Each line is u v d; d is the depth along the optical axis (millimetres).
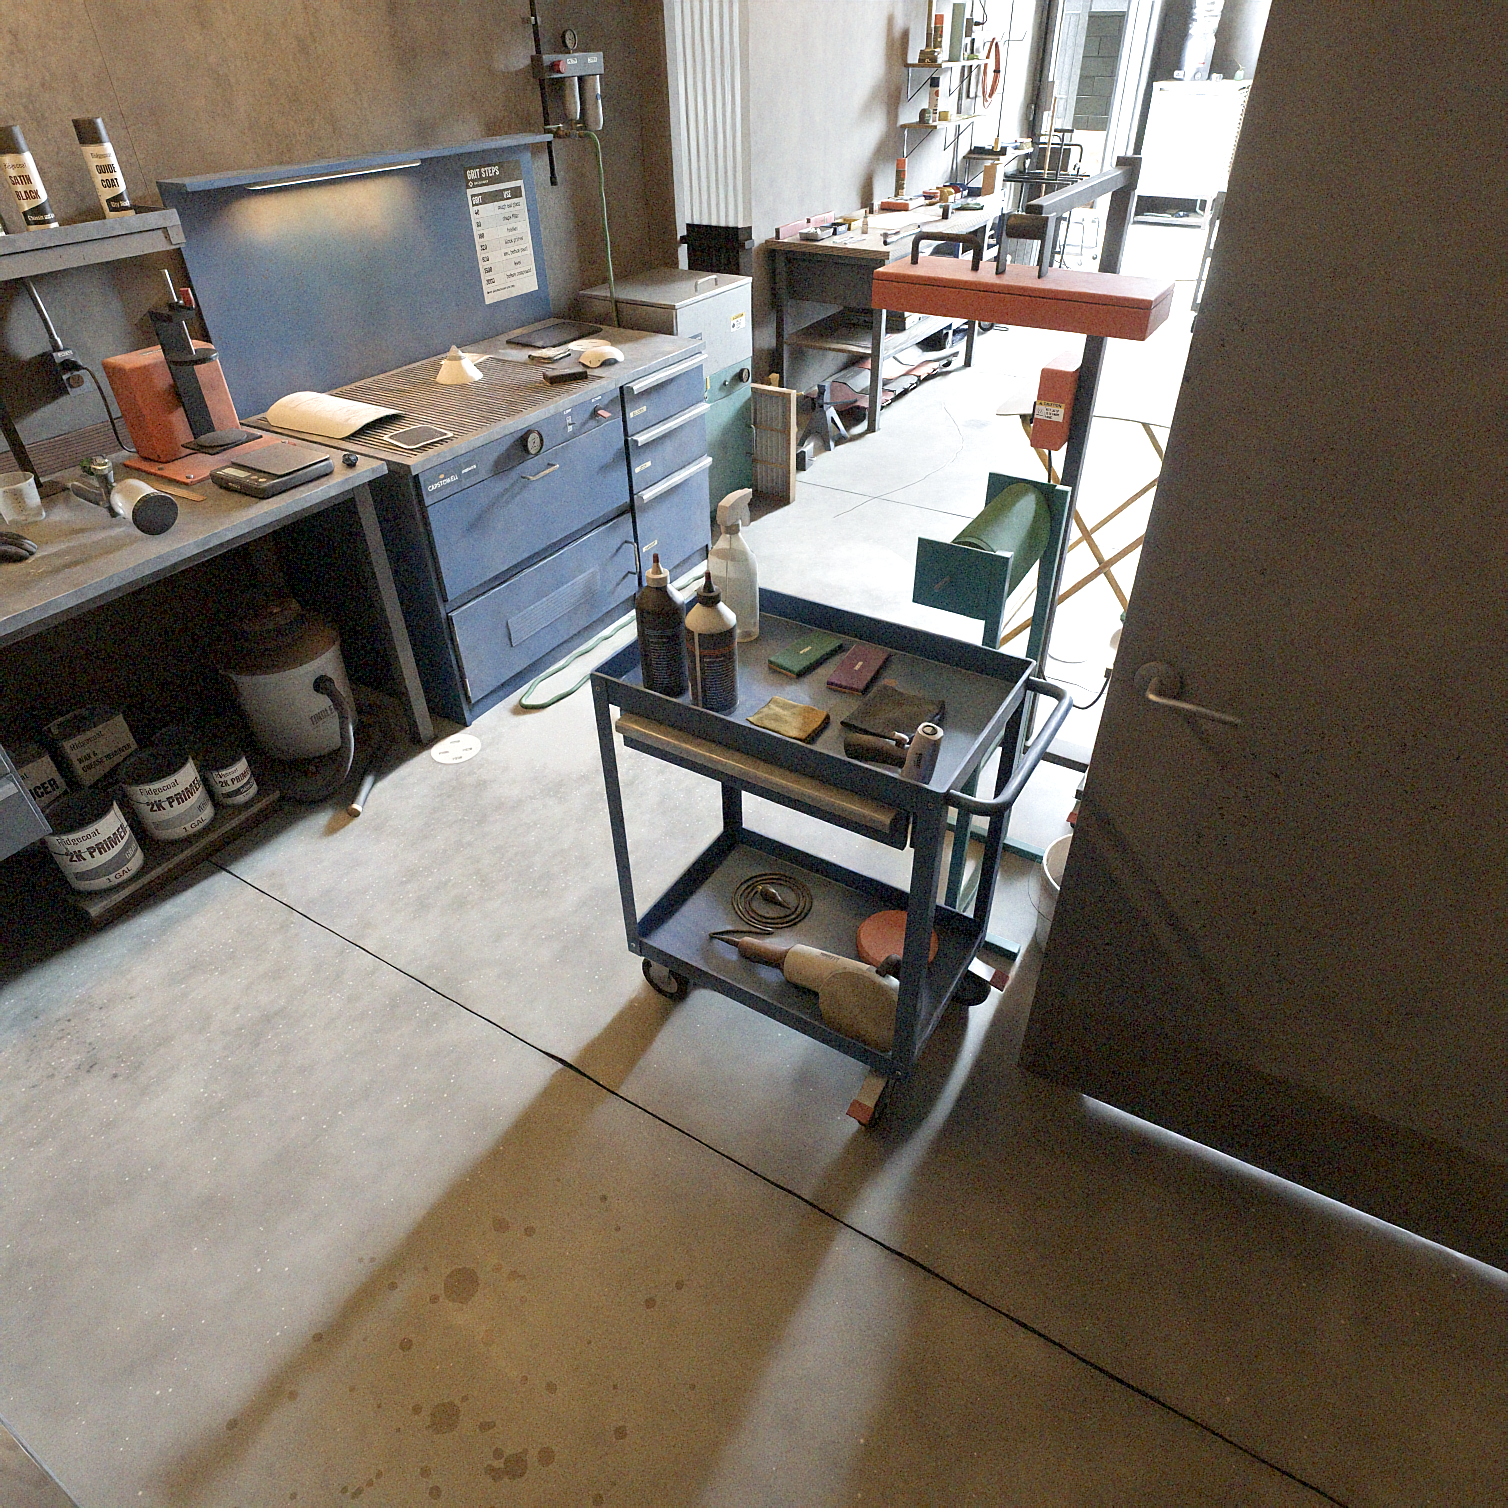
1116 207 1965
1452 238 1000
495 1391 1578
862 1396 1566
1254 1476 1470
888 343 5146
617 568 3464
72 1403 1570
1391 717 1287
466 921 2411
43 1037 2147
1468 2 904
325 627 2773
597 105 3593
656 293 3718
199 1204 1837
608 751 1779
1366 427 1127
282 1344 1639
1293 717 1352
